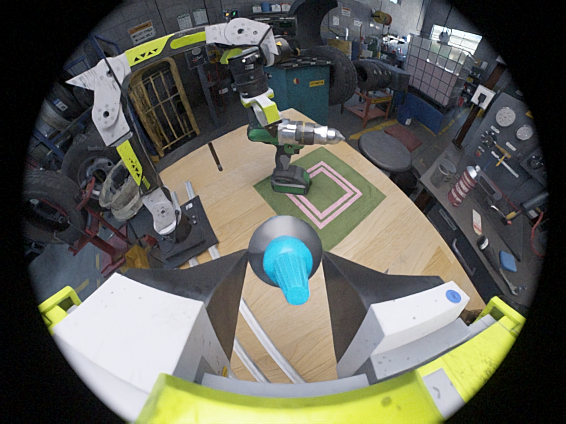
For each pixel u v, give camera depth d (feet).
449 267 1.199
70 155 2.413
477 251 1.106
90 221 2.886
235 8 4.844
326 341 1.077
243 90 0.922
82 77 0.263
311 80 3.895
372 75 4.610
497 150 1.282
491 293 0.940
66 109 2.478
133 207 3.347
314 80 3.933
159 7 3.070
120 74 0.374
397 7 7.103
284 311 1.238
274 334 1.140
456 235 1.434
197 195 1.776
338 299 0.208
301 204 1.723
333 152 2.088
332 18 7.502
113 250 4.162
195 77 7.706
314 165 1.982
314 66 3.555
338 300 0.208
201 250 1.451
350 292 0.173
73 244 2.558
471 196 1.464
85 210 2.668
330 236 1.535
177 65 6.331
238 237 1.594
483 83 8.207
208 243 1.483
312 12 3.333
